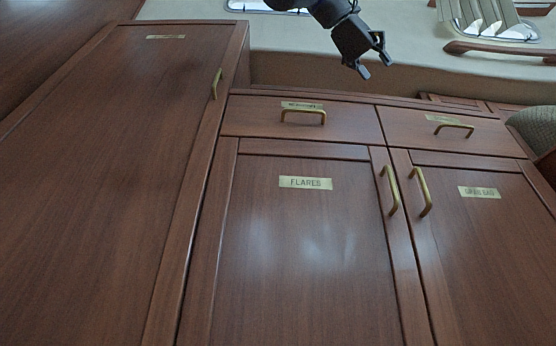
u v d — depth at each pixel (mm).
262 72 1167
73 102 647
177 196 488
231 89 678
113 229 440
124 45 840
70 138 567
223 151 551
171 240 430
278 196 499
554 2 1261
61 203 464
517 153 599
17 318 347
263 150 557
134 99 657
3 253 401
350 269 421
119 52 810
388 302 390
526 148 628
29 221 438
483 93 1172
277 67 1145
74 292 372
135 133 582
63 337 336
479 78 1112
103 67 753
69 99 654
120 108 634
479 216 490
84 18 849
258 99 660
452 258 435
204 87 693
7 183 485
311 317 375
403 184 522
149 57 789
